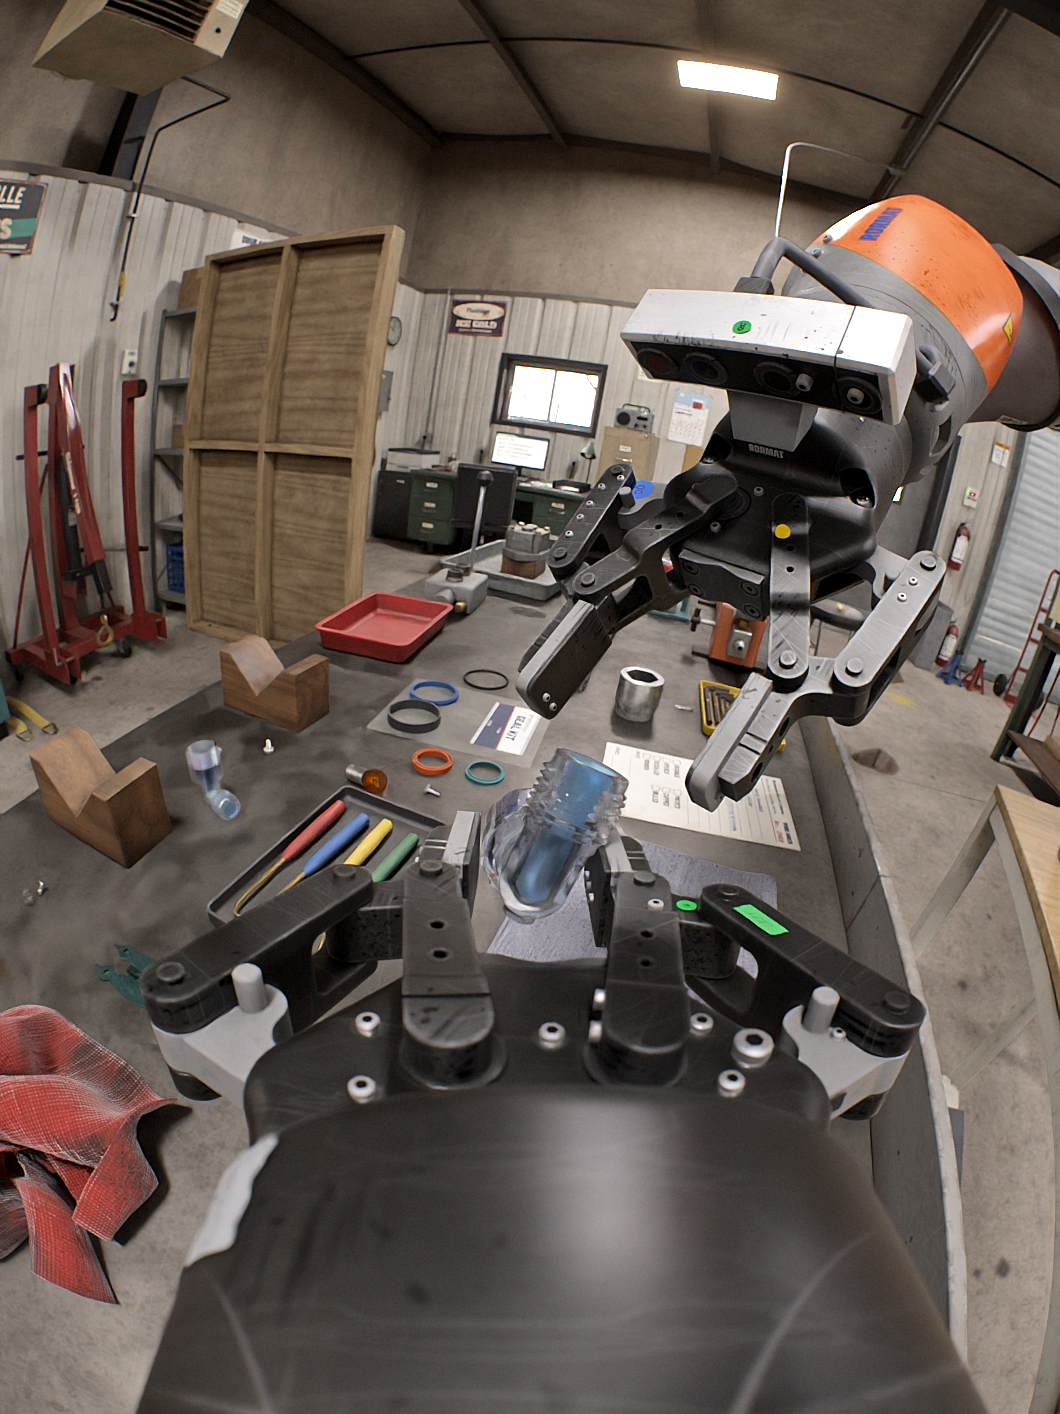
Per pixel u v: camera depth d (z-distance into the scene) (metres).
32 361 1.606
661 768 0.661
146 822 0.391
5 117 0.703
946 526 4.393
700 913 0.123
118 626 2.323
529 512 5.221
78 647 2.088
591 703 0.787
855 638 0.154
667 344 0.158
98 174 1.334
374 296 1.915
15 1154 0.139
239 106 1.963
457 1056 0.064
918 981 0.318
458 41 2.199
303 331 2.115
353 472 2.247
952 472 4.175
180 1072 0.071
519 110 3.273
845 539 0.173
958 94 1.458
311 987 0.100
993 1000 1.344
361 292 1.995
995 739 3.334
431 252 4.544
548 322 4.549
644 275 4.272
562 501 4.457
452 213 4.320
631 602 0.213
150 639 2.388
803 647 0.158
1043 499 3.940
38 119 0.889
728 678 0.959
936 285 0.178
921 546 4.608
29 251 1.263
